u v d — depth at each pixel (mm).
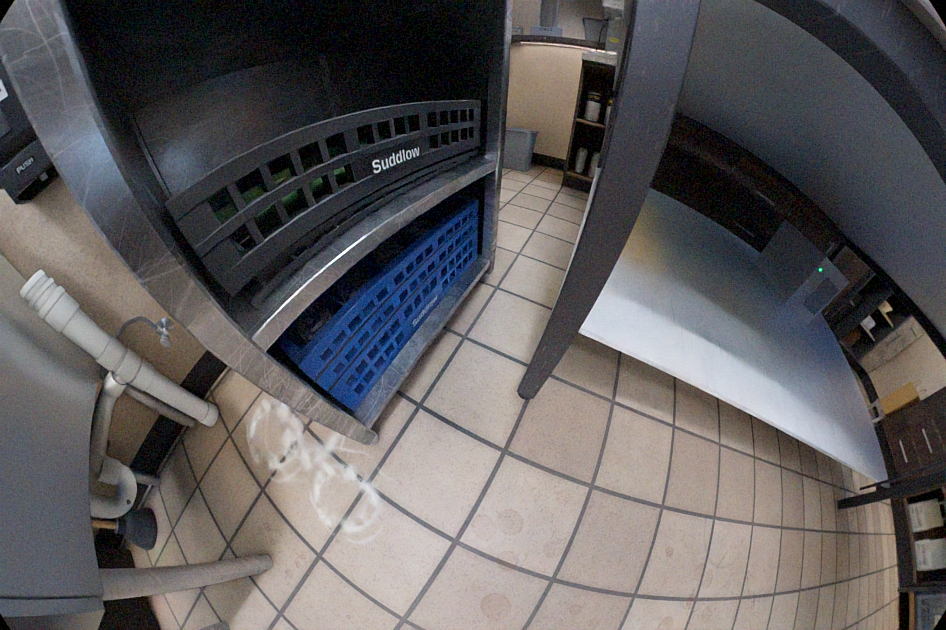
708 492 284
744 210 675
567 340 288
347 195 213
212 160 258
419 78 343
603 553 261
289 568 209
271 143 114
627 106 94
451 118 313
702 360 271
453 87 341
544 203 1118
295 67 293
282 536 250
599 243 181
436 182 324
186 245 166
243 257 136
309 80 352
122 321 152
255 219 161
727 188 682
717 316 335
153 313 234
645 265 424
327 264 195
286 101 340
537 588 233
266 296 170
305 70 321
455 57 286
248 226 130
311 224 189
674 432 400
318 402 233
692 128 616
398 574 249
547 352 327
